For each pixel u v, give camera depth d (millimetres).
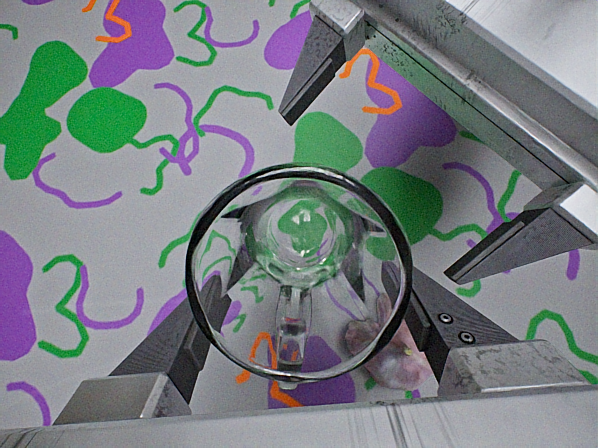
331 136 238
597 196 81
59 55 264
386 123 239
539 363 53
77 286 217
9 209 233
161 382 61
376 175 229
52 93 255
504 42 75
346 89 247
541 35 73
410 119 239
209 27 266
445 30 86
